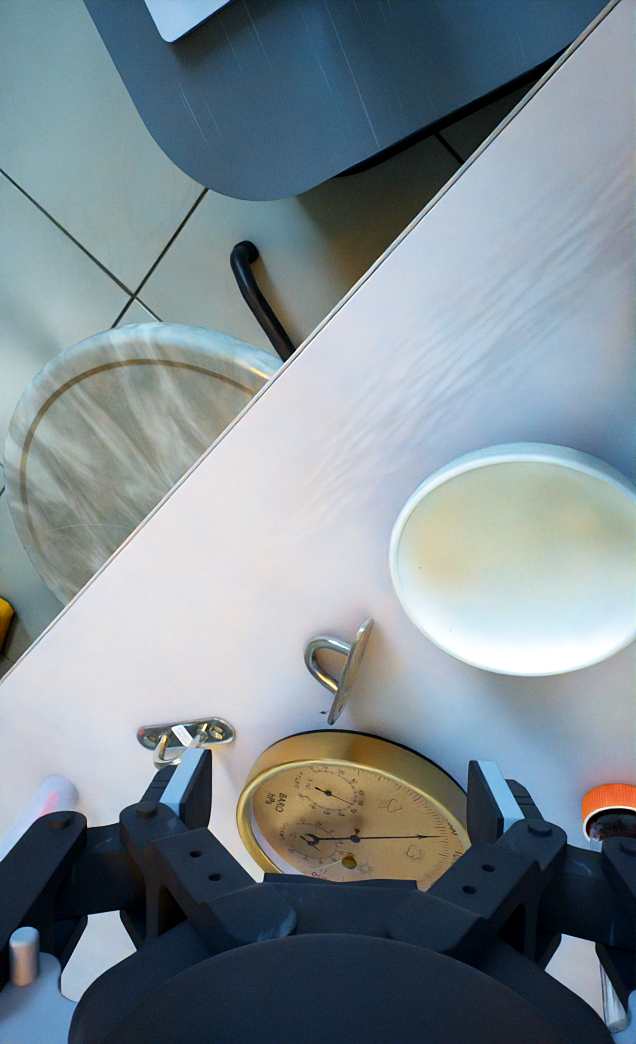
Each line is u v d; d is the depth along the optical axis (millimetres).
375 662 336
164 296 1085
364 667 339
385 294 248
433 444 272
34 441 638
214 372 553
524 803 186
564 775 340
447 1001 77
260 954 84
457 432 267
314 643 331
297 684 357
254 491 305
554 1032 83
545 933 157
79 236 1072
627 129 206
